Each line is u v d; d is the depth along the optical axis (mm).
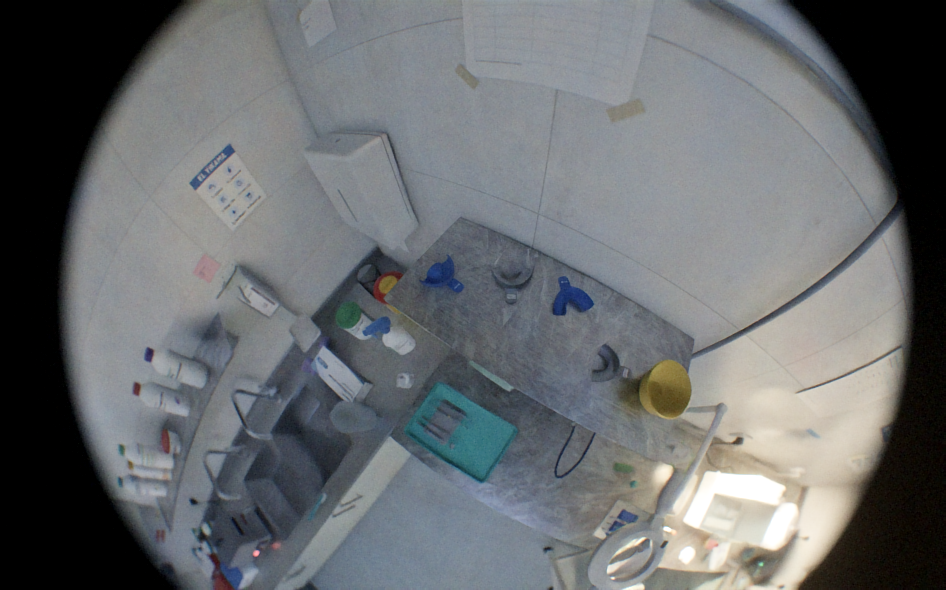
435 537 1113
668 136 165
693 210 207
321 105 400
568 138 243
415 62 232
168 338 296
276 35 192
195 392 338
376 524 1137
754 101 70
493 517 1196
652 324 372
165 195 191
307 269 783
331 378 769
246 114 298
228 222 415
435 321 394
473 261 449
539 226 404
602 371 338
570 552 1001
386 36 197
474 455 702
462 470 666
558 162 280
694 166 169
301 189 602
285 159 492
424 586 868
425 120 329
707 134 133
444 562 1002
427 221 617
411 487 1308
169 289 282
